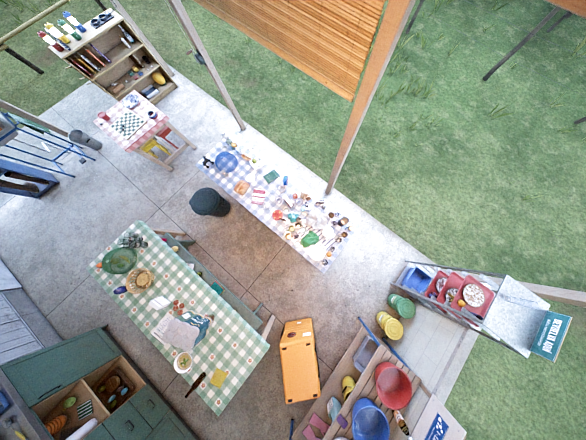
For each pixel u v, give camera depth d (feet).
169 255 6.016
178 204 8.992
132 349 7.454
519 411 7.051
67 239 8.527
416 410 4.867
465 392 7.188
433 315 6.429
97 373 6.461
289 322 7.623
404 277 7.855
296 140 10.055
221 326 5.515
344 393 6.014
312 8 2.674
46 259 8.298
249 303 7.915
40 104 10.385
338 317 7.809
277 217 6.274
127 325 7.668
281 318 7.781
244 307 6.569
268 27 3.450
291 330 6.859
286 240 6.169
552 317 3.801
